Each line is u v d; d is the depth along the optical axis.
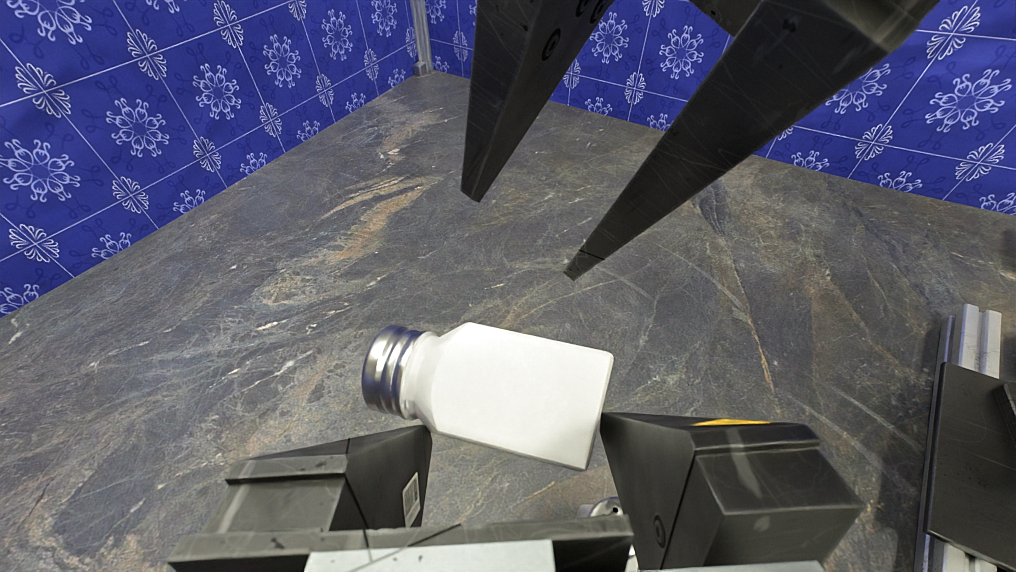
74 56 0.488
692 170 0.111
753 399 0.447
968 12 0.504
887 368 0.465
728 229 0.597
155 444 0.431
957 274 0.540
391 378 0.177
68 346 0.502
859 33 0.082
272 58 0.648
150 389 0.467
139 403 0.457
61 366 0.486
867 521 0.377
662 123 0.738
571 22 0.125
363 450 0.102
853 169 0.646
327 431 0.435
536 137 0.740
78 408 0.455
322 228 0.614
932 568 0.344
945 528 0.338
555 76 0.143
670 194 0.118
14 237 0.508
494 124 0.132
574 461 0.156
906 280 0.536
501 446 0.161
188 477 0.411
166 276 0.565
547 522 0.075
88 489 0.406
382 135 0.752
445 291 0.540
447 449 0.422
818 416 0.434
